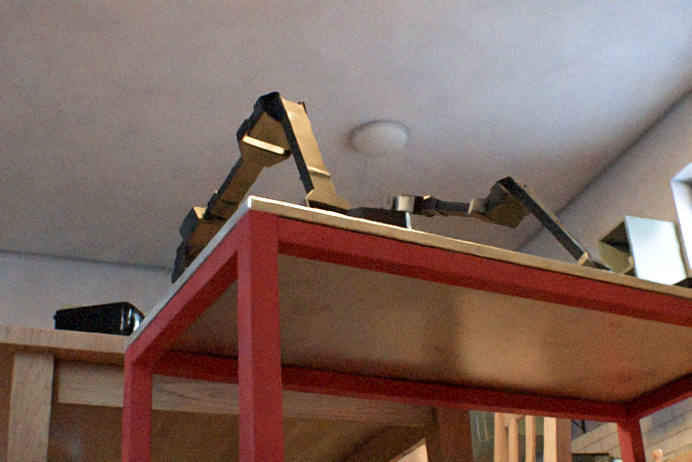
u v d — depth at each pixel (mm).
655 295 1318
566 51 4101
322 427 1941
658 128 4620
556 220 1764
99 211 5128
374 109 4429
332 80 4210
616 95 4418
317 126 4528
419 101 4390
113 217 5197
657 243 4307
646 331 1466
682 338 1508
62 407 1748
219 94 4252
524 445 5144
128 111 4320
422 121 4539
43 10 3660
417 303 1306
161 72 4080
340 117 4472
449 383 1628
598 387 1712
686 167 4387
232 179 1665
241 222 1055
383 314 1334
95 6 3667
